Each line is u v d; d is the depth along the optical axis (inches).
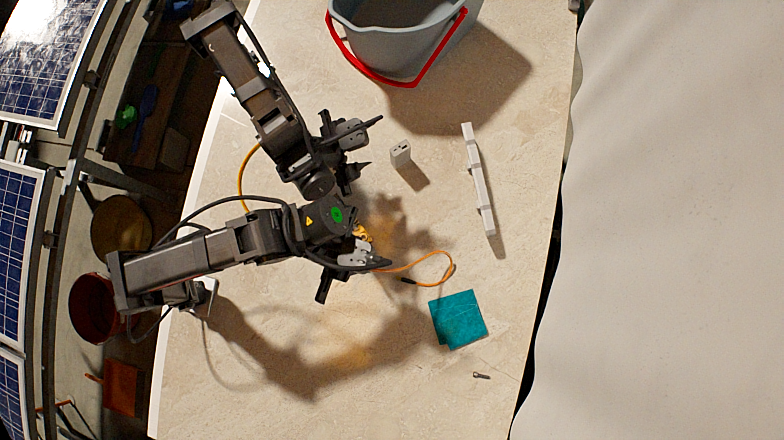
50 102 41.05
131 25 79.88
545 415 34.38
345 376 40.78
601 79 35.78
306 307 41.47
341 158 32.96
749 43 14.85
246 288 41.65
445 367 40.89
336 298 41.57
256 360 40.90
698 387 15.89
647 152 26.03
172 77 68.80
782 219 12.95
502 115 43.52
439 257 42.00
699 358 16.51
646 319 22.55
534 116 43.53
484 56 44.22
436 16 44.55
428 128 43.35
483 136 43.27
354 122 30.58
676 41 23.28
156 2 73.76
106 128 69.91
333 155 32.32
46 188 41.54
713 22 18.47
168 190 75.32
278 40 44.44
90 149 77.06
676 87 22.55
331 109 43.56
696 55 20.41
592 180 35.13
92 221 68.93
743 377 13.01
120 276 23.42
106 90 78.21
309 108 43.58
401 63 40.32
